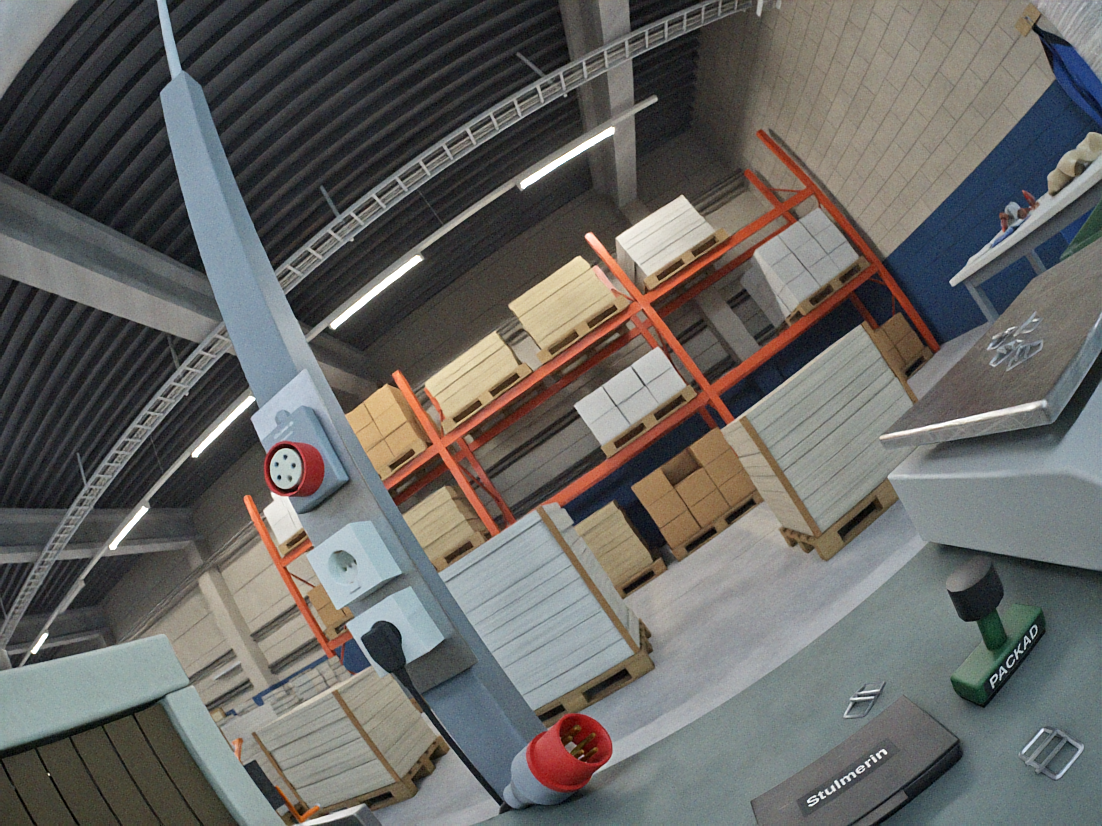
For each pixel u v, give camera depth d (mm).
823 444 2653
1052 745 113
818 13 3481
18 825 197
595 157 6781
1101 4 204
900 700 224
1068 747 103
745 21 4495
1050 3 300
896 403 2594
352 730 2946
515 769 399
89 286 2841
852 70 3723
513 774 399
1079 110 1646
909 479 355
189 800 452
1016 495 220
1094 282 207
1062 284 270
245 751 3297
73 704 381
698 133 7538
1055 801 86
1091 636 139
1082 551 167
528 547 3087
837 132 4655
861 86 3784
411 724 3408
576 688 2916
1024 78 1966
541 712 2937
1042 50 1615
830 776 209
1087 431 167
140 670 520
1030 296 333
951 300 4600
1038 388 193
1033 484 199
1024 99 2108
